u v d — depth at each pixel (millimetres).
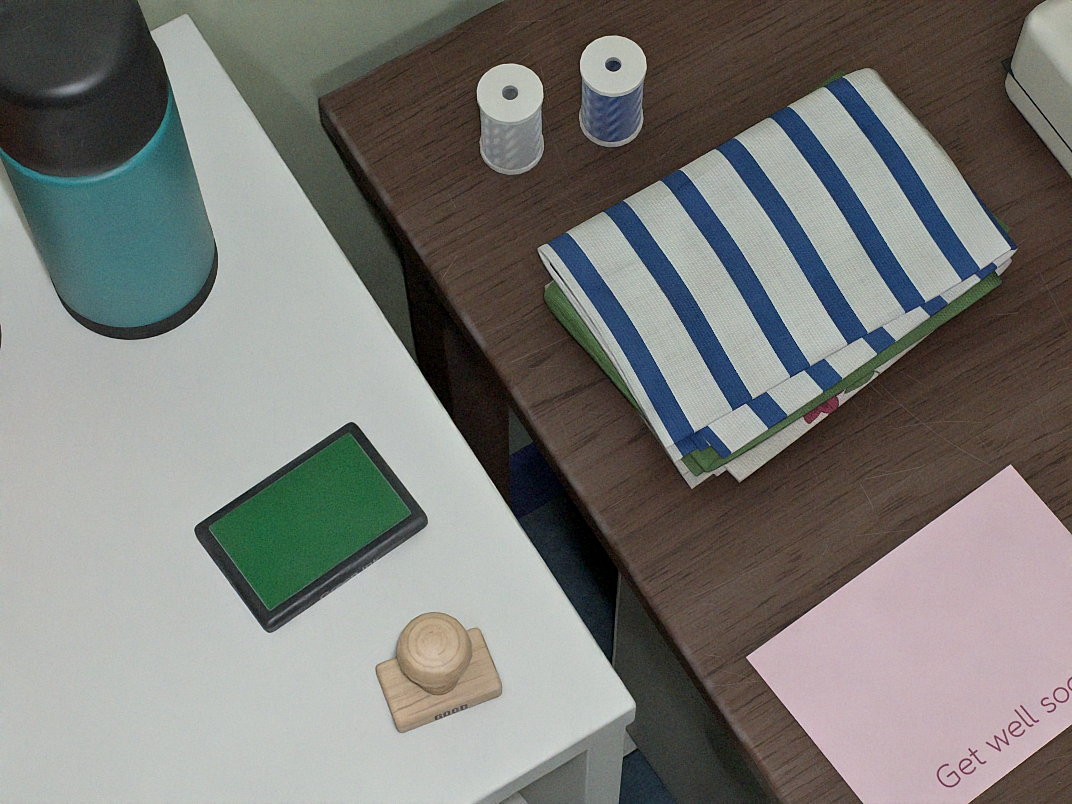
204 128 1063
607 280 1125
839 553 1116
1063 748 1082
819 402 1120
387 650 975
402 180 1188
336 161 1312
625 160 1191
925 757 1080
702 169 1145
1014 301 1162
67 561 990
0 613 982
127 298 987
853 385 1139
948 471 1130
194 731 963
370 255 1426
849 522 1121
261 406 1014
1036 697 1089
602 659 973
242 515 983
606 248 1130
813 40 1215
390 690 952
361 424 1011
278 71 1207
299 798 953
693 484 1126
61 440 1009
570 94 1205
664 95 1204
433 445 1007
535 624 979
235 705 967
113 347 1025
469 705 958
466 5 1253
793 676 1094
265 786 955
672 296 1122
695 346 1113
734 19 1220
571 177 1188
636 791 1830
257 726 964
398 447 1007
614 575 1893
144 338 1021
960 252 1127
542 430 1139
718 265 1128
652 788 1831
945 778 1076
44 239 957
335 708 966
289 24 1177
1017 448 1134
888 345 1114
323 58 1220
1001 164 1189
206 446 1008
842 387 1123
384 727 963
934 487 1127
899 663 1096
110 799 953
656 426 1098
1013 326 1157
